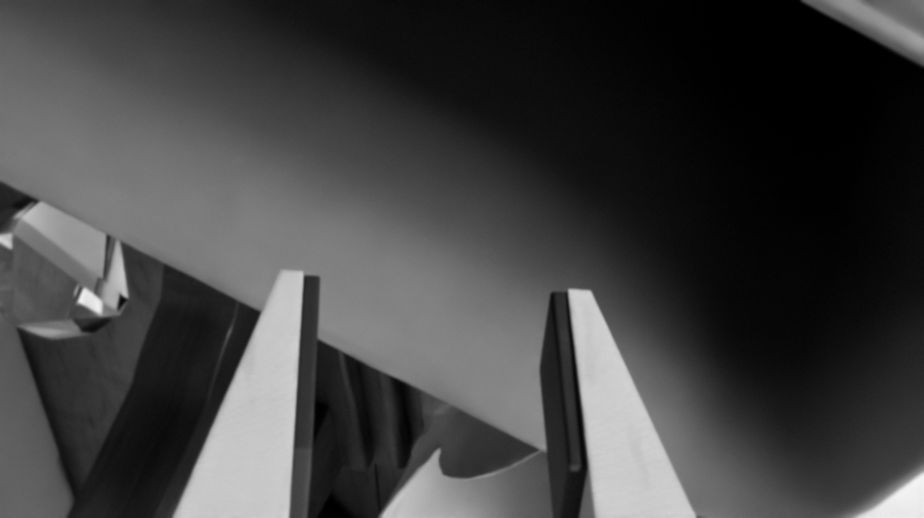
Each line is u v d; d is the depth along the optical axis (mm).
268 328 242
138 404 561
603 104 382
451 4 380
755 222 383
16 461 766
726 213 382
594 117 381
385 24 375
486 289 367
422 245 366
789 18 401
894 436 337
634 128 382
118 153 360
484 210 370
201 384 560
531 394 367
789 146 391
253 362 236
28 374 754
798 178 387
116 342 719
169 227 362
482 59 378
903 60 376
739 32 396
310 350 240
